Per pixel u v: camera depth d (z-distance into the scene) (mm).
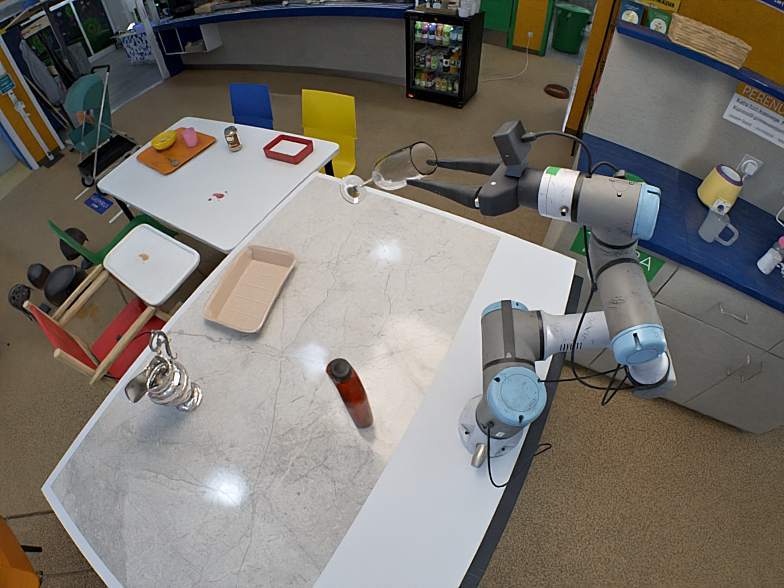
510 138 364
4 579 604
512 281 855
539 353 544
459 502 562
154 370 635
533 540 1122
